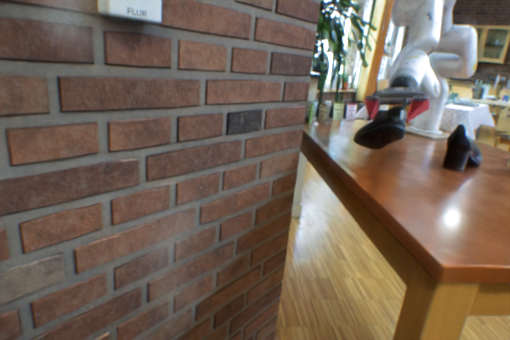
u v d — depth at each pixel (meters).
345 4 1.946
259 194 0.869
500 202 0.713
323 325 1.382
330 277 1.698
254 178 0.836
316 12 0.849
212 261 0.793
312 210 2.444
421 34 0.995
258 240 0.926
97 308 0.582
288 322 1.377
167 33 0.549
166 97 0.576
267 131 0.830
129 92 0.521
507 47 6.840
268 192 0.900
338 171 0.853
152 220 0.628
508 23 6.891
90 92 0.476
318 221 2.285
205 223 0.744
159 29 0.536
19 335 0.490
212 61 0.633
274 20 0.741
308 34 0.849
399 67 0.925
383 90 0.900
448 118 2.909
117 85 0.503
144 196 0.595
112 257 0.578
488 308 0.526
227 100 0.691
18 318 0.482
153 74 0.549
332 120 1.521
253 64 0.721
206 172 0.704
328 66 4.405
